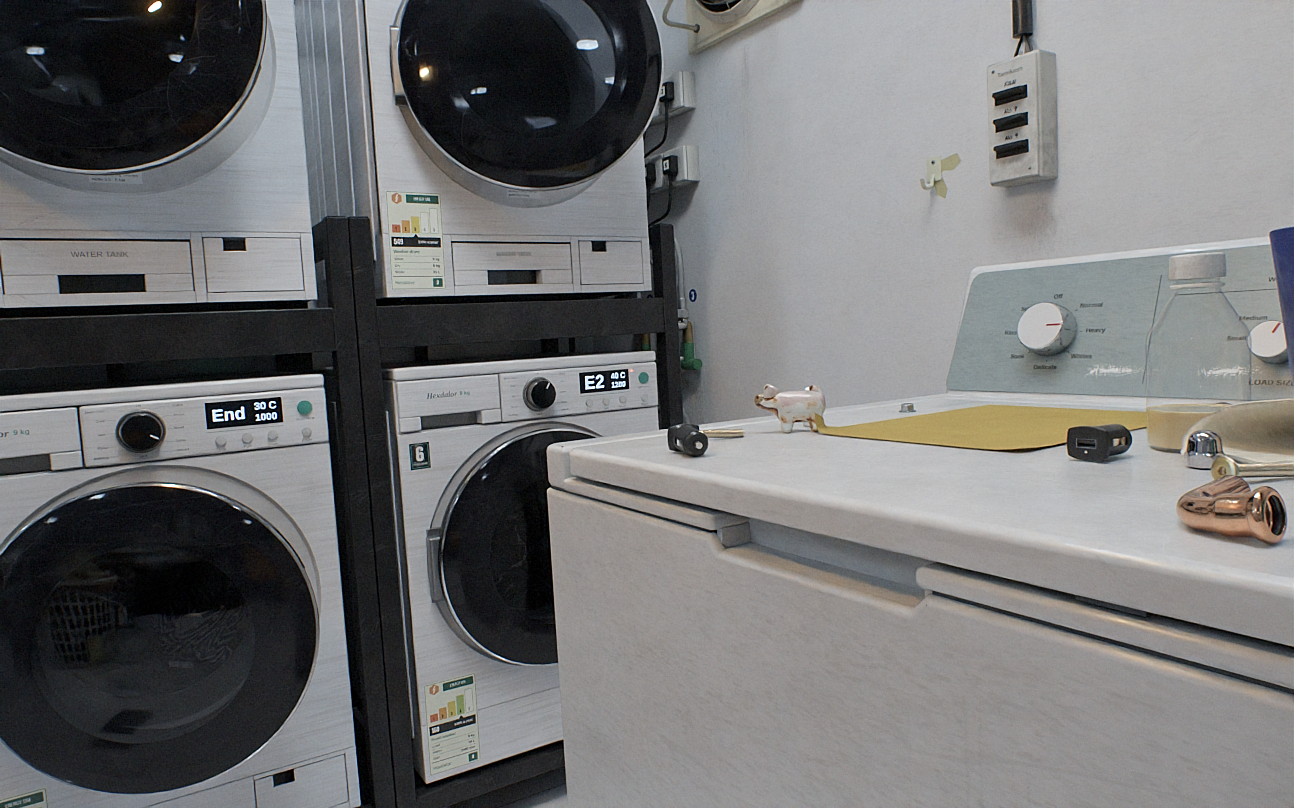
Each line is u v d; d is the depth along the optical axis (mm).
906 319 1620
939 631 427
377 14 1588
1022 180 1346
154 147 1269
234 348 1473
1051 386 953
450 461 1699
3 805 1329
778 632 532
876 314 1681
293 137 1519
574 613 770
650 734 676
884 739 464
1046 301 985
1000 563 392
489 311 1721
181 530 1309
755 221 1959
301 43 2037
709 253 2115
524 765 1801
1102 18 1262
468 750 1741
